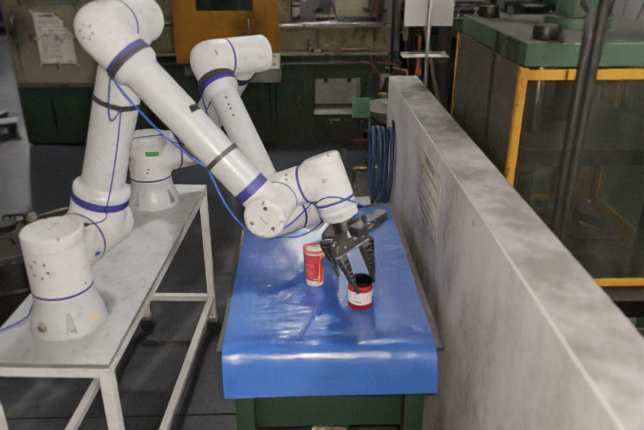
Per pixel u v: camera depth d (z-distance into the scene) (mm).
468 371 1376
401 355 1469
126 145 1646
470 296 1352
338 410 1654
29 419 2407
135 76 1381
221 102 1876
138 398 2518
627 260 1970
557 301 960
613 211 2155
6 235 2671
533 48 1511
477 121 1929
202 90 1915
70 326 1636
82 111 5555
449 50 5240
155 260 2026
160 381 2616
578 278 1026
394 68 5665
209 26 5228
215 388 2575
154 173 2366
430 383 1476
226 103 1872
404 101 2207
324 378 1467
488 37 1824
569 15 1756
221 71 1883
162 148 2357
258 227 1442
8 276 2604
